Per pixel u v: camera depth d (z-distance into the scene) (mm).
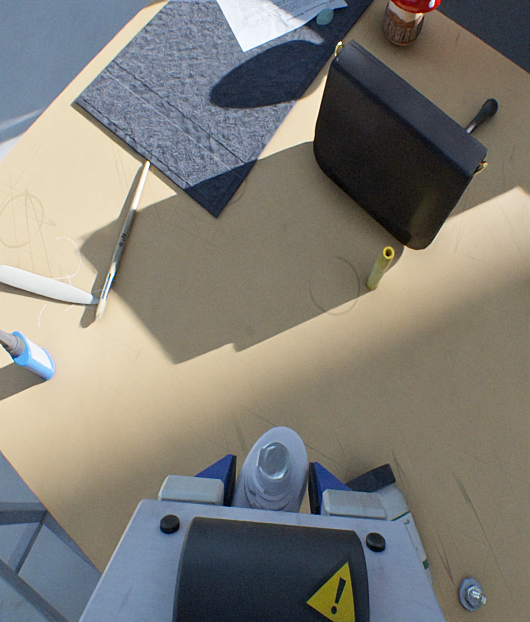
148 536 119
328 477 176
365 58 486
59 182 597
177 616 90
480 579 455
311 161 617
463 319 548
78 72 1640
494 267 571
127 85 648
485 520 474
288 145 625
